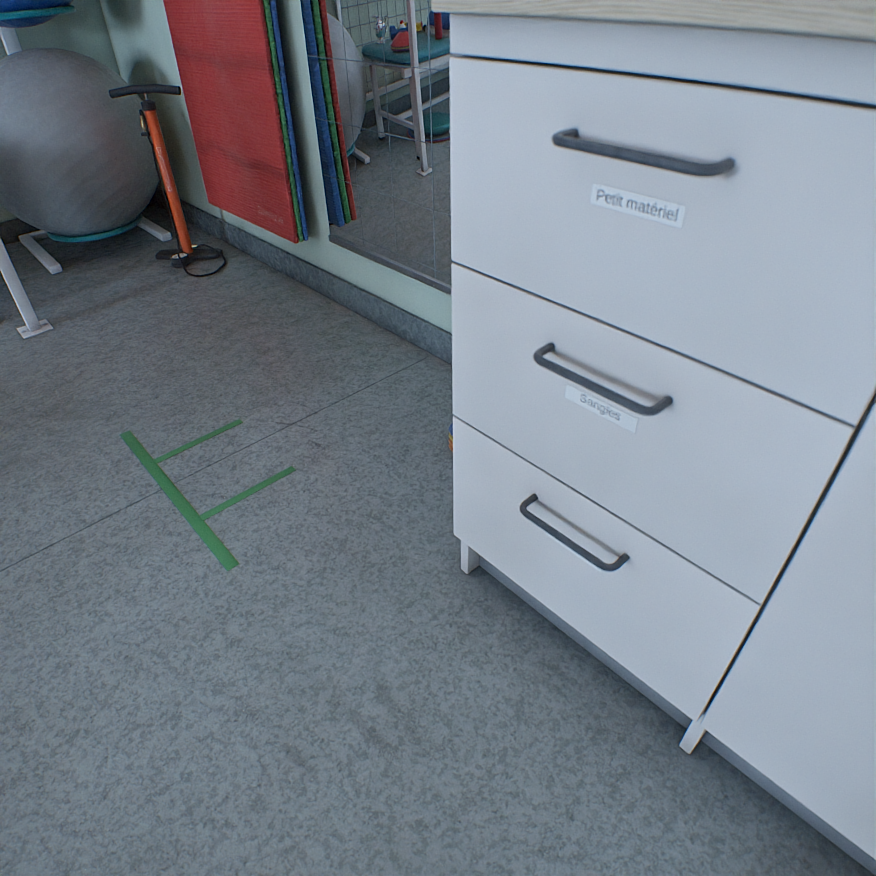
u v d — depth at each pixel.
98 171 1.971
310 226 1.861
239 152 1.799
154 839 0.737
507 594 1.029
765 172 0.407
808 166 0.386
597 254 0.542
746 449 0.516
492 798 0.773
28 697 0.888
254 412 1.463
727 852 0.714
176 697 0.890
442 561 1.089
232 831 0.745
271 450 1.347
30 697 0.888
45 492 1.250
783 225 0.414
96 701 0.884
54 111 1.843
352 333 1.765
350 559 1.096
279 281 2.069
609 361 0.587
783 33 0.363
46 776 0.797
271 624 0.990
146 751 0.826
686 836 0.730
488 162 0.588
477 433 0.811
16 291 1.739
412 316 1.651
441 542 1.125
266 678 0.913
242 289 2.025
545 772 0.798
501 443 0.781
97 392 1.548
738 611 0.604
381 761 0.814
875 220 0.371
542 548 0.818
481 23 0.522
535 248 0.593
